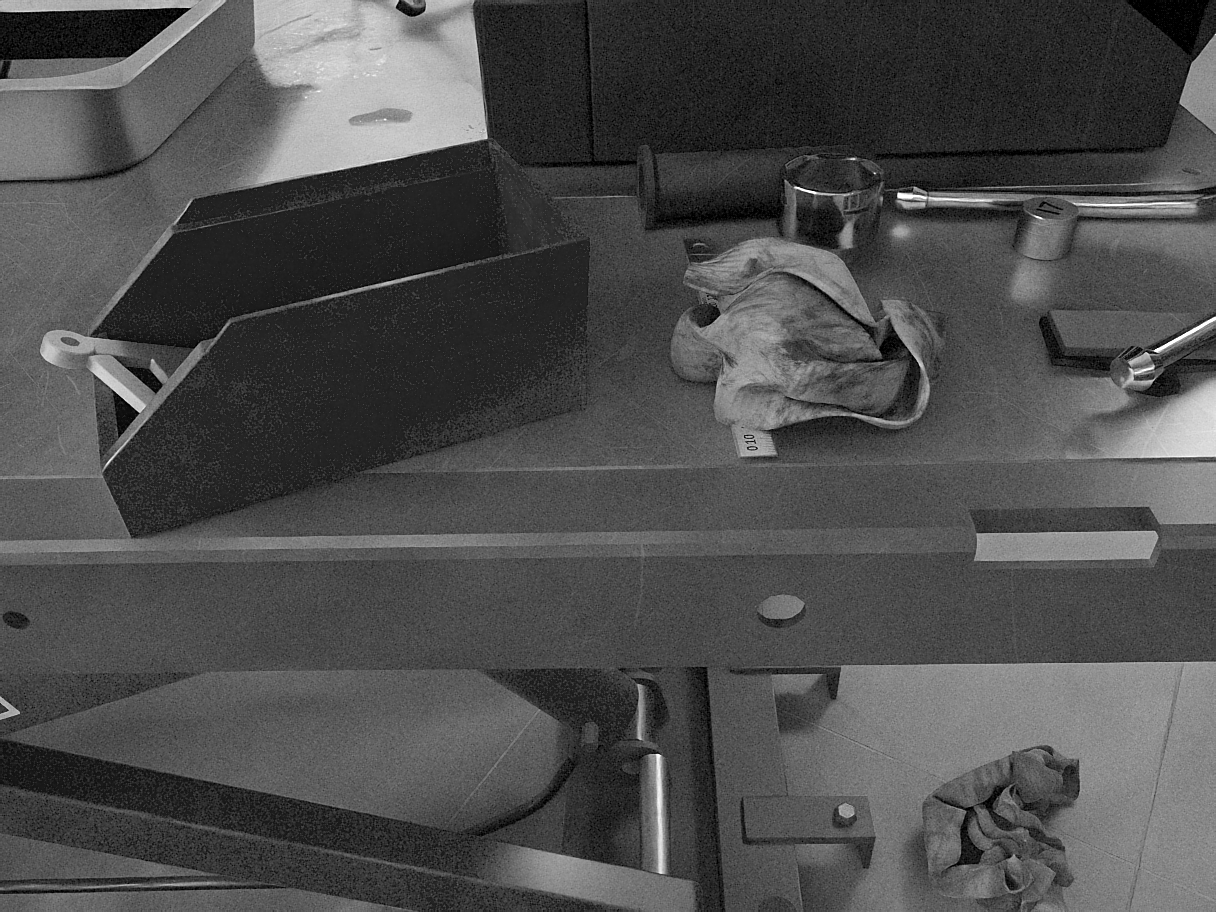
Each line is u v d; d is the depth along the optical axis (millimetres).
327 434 361
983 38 540
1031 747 1038
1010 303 458
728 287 383
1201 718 1100
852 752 1080
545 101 564
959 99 561
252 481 360
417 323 349
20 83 541
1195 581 354
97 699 551
